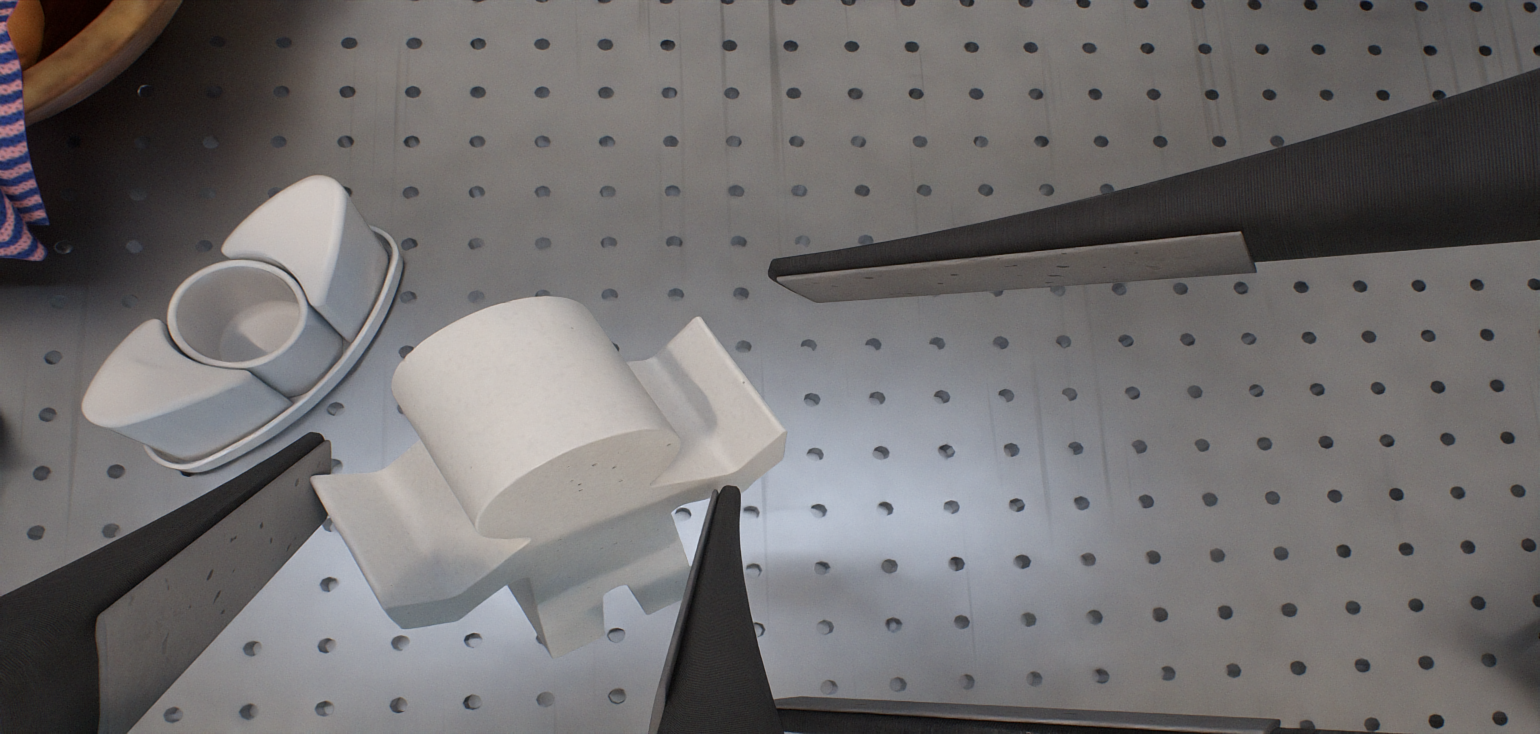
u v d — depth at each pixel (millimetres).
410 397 186
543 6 559
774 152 551
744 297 546
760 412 213
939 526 515
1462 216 170
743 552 506
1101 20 582
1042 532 518
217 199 524
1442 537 533
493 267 527
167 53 538
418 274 523
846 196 549
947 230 195
